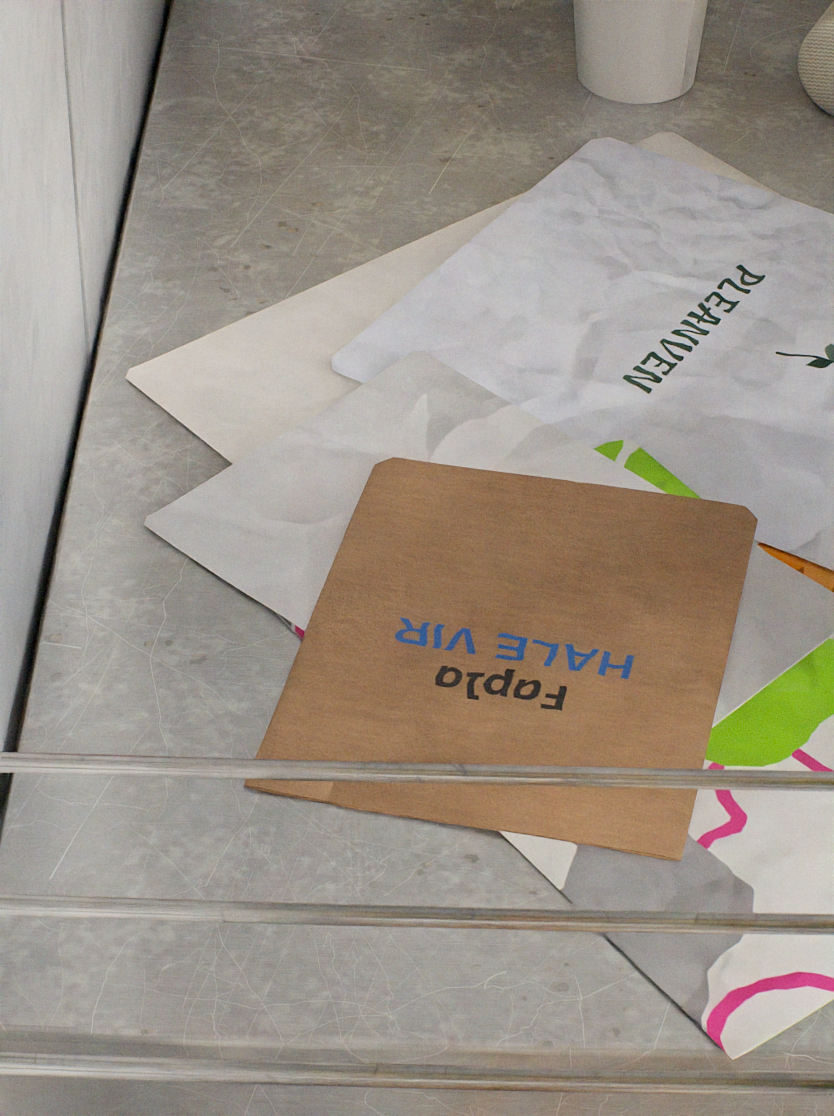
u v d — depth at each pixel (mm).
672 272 992
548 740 794
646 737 795
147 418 924
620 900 748
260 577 854
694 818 772
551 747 792
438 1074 342
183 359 948
